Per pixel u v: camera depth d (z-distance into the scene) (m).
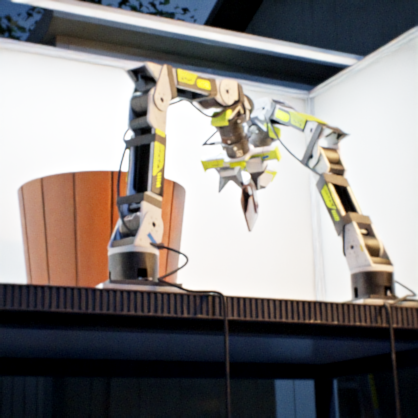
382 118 2.844
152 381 2.951
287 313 1.831
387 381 4.013
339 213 2.170
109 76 2.871
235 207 2.964
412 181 2.698
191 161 2.931
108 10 2.584
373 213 2.839
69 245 2.172
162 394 2.959
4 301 1.593
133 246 1.835
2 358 2.481
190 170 2.922
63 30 3.059
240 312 1.785
